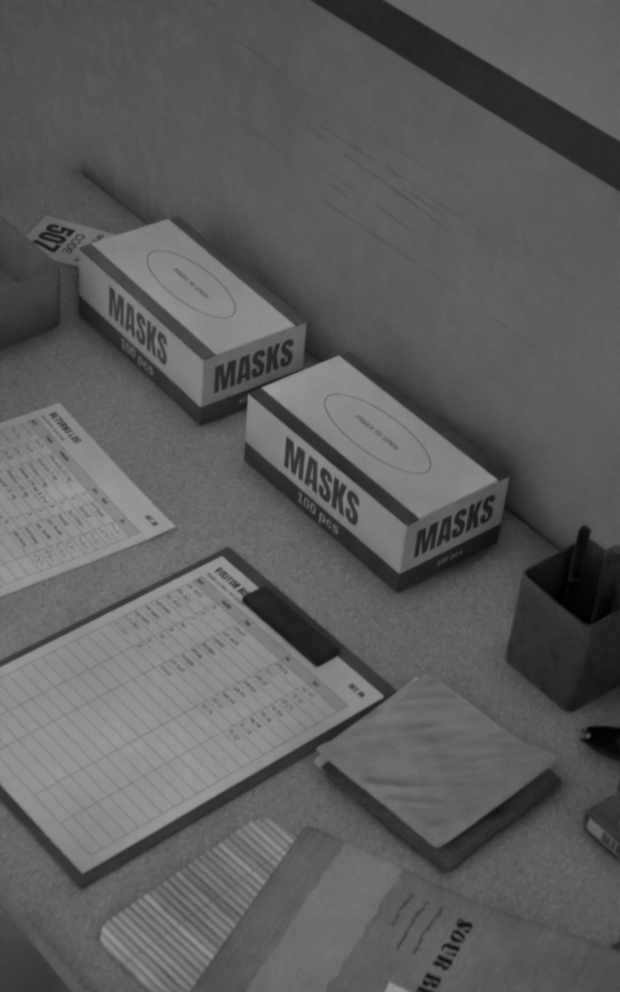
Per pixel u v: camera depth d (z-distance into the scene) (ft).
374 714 4.936
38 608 5.205
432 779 4.770
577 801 4.803
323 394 5.609
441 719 4.931
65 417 5.854
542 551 5.534
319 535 5.520
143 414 5.902
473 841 4.628
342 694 5.013
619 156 4.783
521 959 4.363
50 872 4.516
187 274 6.049
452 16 5.087
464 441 5.483
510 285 5.305
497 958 4.371
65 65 6.823
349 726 4.933
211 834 4.639
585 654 4.889
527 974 4.327
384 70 5.399
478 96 5.122
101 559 5.376
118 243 6.160
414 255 5.603
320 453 5.399
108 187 6.900
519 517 5.664
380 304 5.829
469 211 5.328
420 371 5.791
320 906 4.465
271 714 4.939
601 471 5.287
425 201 5.469
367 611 5.287
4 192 7.578
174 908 4.448
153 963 4.326
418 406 5.597
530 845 4.682
